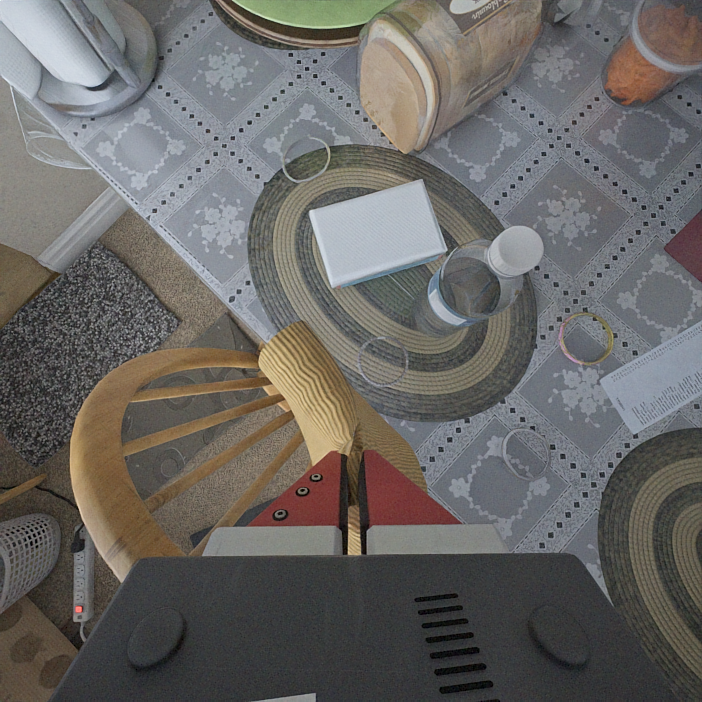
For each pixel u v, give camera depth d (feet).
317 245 1.420
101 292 3.962
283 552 0.214
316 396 0.378
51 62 1.356
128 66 1.388
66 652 3.449
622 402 1.350
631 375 1.362
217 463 1.189
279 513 0.257
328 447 0.385
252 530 0.230
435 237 1.356
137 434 3.779
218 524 0.963
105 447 0.877
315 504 0.270
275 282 1.403
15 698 3.026
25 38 1.268
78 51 1.315
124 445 0.953
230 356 2.006
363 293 1.396
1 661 3.137
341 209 1.371
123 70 1.384
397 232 1.359
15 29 1.240
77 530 3.540
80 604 3.514
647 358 1.368
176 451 3.746
